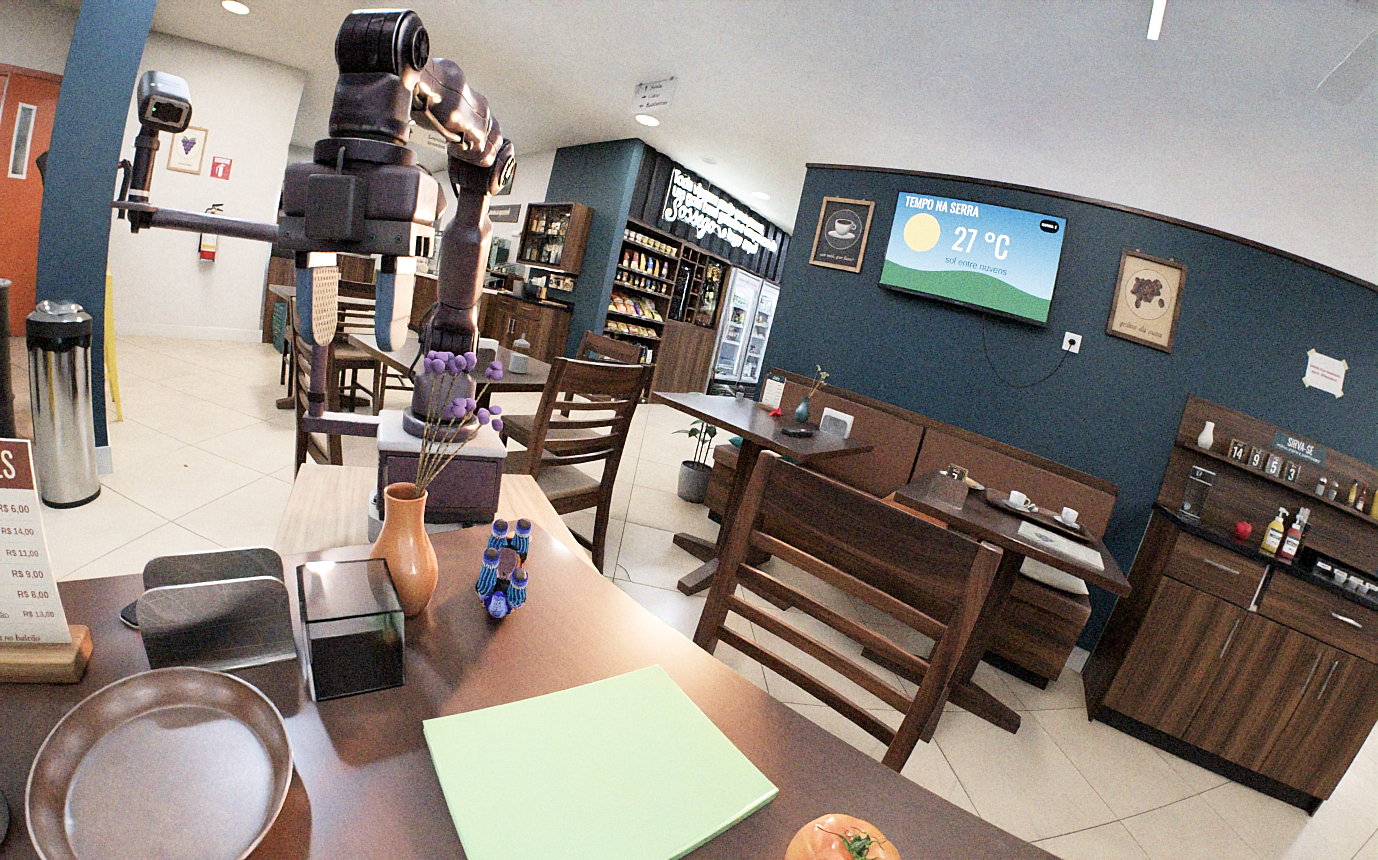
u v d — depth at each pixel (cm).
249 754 21.6
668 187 521.6
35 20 126.9
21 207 170.2
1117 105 172.3
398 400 354.6
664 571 220.4
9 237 166.2
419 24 23.6
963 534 224.9
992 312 221.4
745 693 45.4
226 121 307.0
